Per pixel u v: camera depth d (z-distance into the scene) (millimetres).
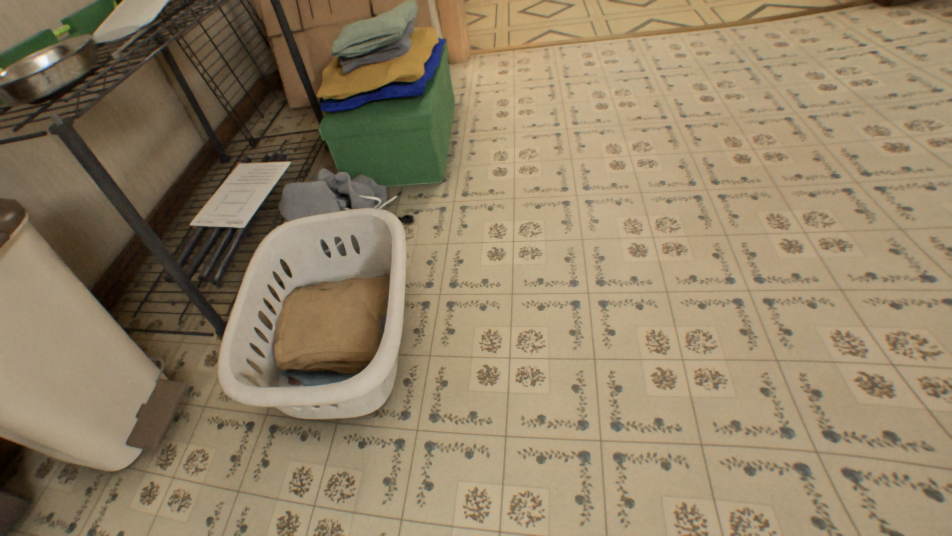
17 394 484
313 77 1296
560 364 607
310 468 589
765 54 1004
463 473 539
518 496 505
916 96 789
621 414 539
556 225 785
